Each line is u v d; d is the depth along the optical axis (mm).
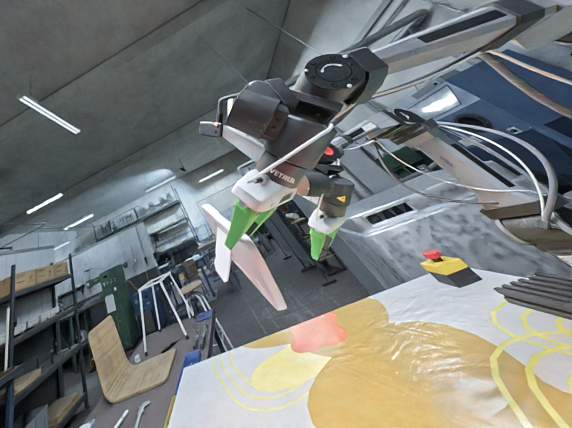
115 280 4337
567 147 1589
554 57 1711
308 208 2153
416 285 657
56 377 2781
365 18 2825
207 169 10583
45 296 3220
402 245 994
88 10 2642
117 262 5181
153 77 4080
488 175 430
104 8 2696
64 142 4695
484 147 446
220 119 333
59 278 3097
